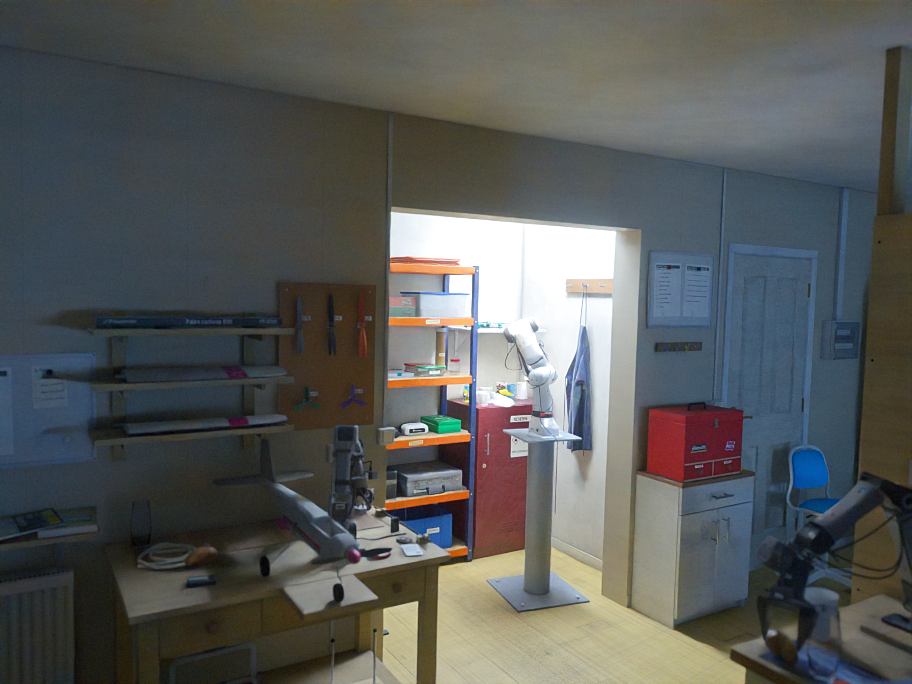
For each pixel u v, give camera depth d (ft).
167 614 6.831
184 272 8.825
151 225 8.596
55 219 8.075
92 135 8.210
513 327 13.909
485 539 15.439
